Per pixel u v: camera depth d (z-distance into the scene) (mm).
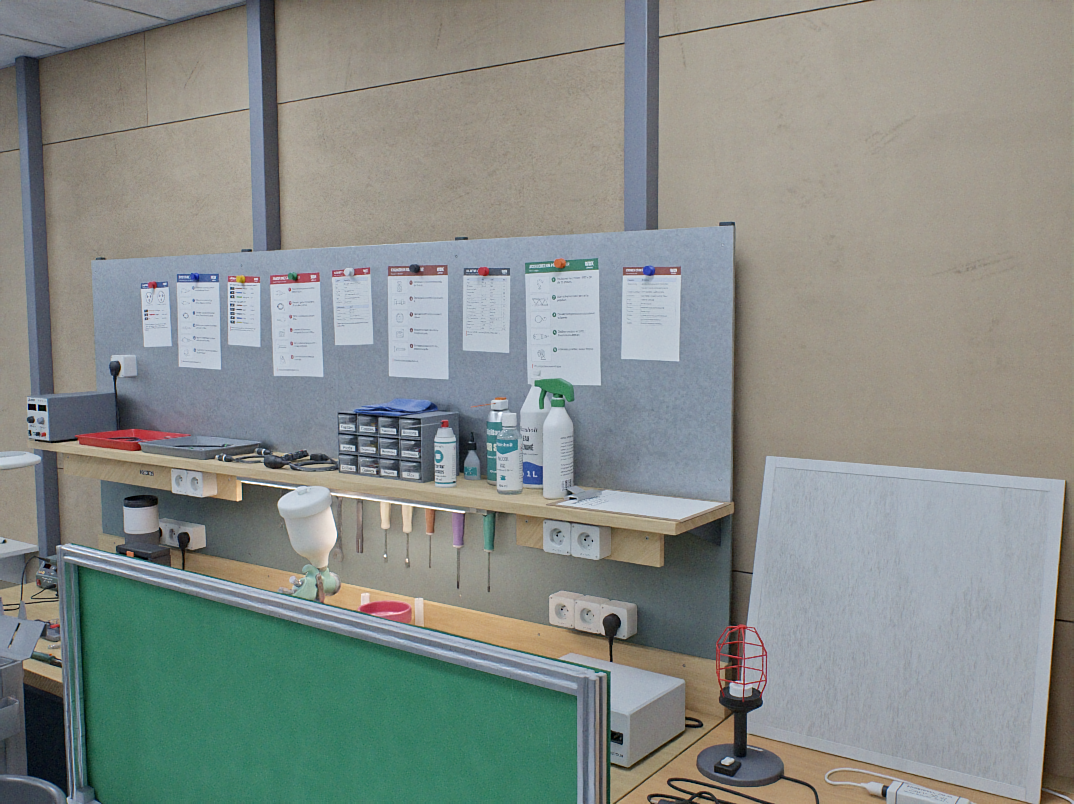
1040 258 1960
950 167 2040
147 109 3503
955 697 1994
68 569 2191
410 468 2615
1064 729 1997
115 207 3646
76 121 3743
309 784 1811
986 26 1984
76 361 3859
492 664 1504
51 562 3229
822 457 2234
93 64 3657
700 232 2260
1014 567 1978
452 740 1603
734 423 2347
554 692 1479
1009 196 1983
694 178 2358
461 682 1583
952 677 2004
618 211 2479
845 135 2154
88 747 2256
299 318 3012
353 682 1731
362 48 2915
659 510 2168
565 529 2234
